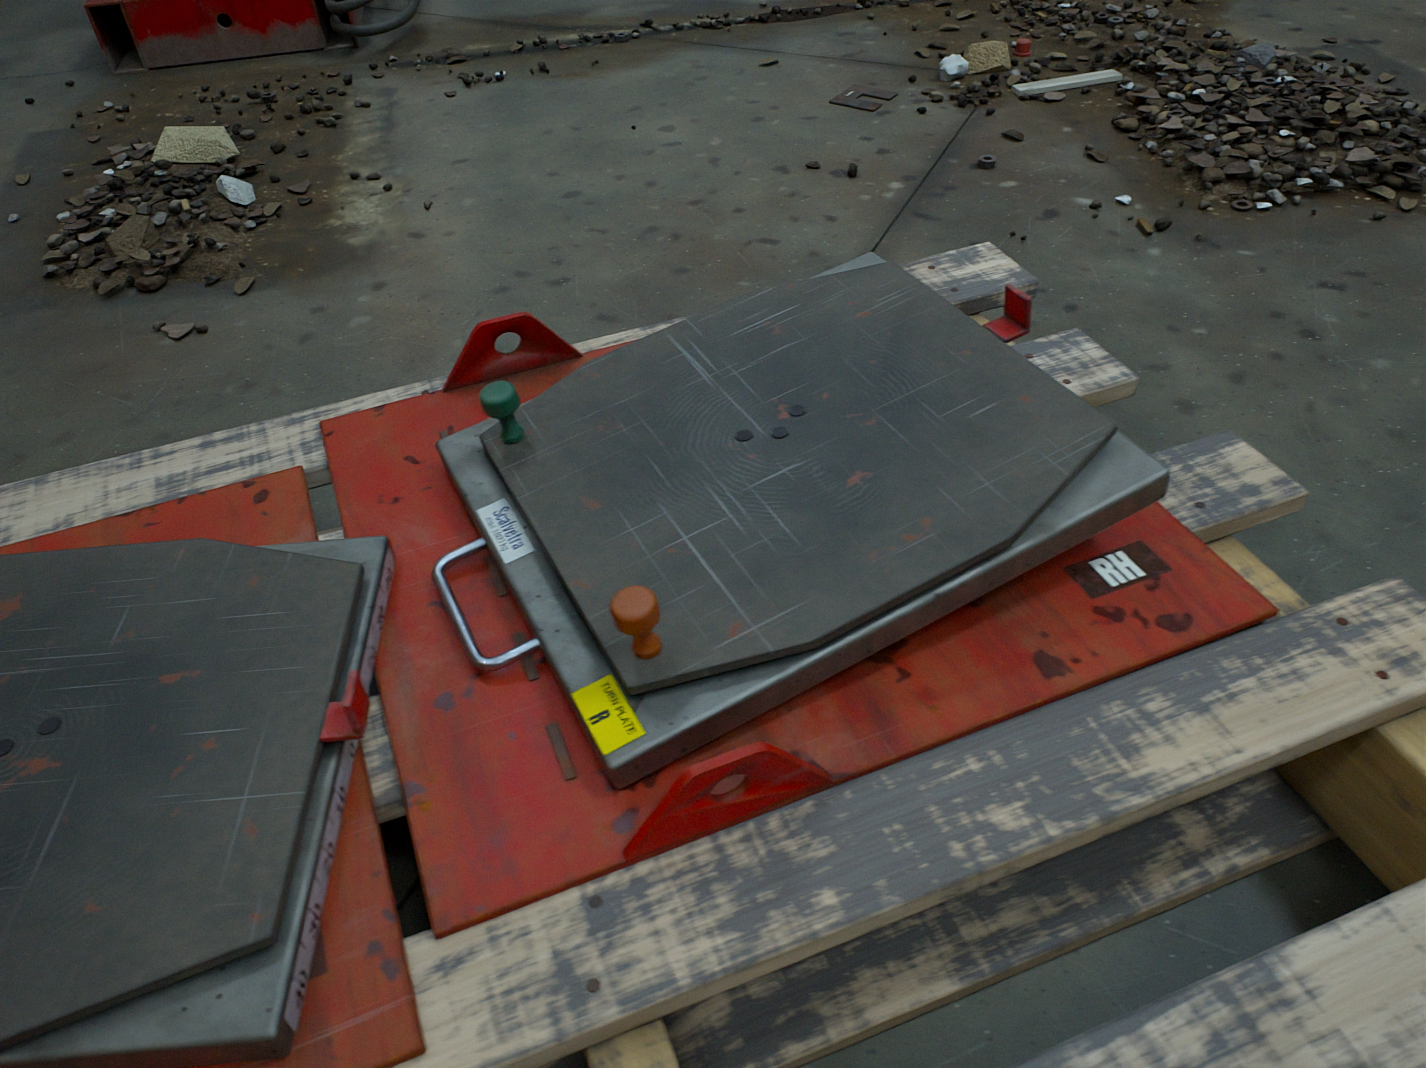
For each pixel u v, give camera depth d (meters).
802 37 1.827
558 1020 0.484
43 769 0.550
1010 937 0.620
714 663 0.569
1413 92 1.529
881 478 0.647
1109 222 1.287
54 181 1.530
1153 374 1.052
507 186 1.444
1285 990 0.478
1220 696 0.600
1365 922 0.500
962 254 0.984
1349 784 0.635
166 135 1.544
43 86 1.830
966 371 0.704
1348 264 1.188
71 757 0.555
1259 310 1.128
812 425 0.691
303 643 0.606
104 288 1.265
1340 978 0.481
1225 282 1.173
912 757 0.580
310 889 0.509
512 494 0.693
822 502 0.640
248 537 0.731
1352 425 0.978
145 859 0.508
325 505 0.965
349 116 1.659
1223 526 0.710
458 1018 0.487
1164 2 1.840
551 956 0.507
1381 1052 0.457
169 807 0.529
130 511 0.758
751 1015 0.595
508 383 0.706
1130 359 1.073
